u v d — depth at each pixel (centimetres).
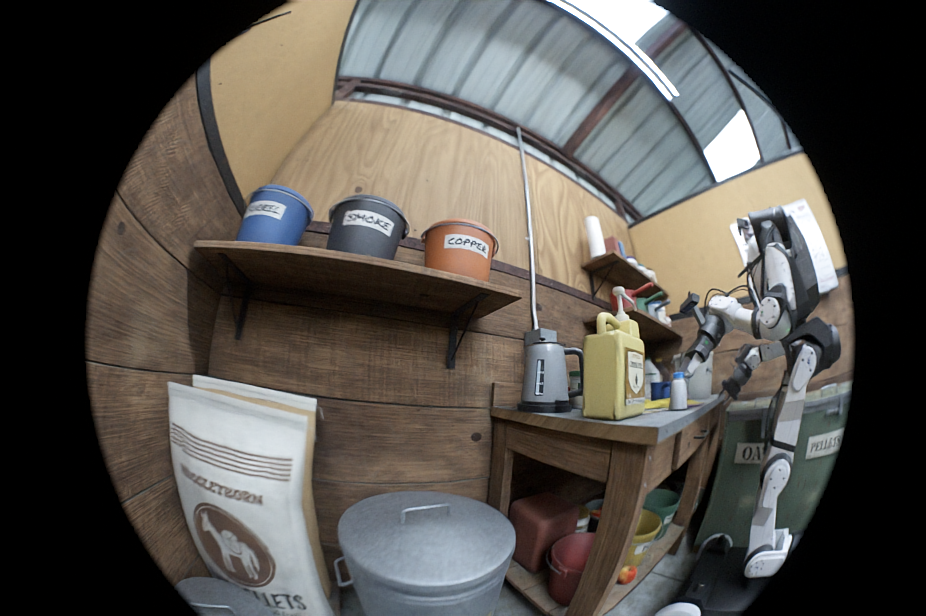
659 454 36.9
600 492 112.4
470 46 72.7
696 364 47.9
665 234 138.5
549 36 57.5
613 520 35.4
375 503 53.6
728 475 50.0
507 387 90.2
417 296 71.6
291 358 62.5
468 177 102.6
